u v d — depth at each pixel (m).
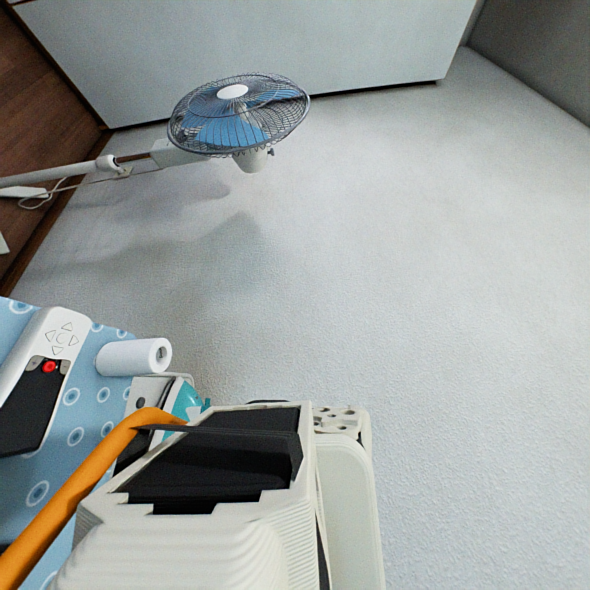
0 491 0.156
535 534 0.341
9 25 0.806
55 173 0.632
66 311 0.205
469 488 0.379
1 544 0.142
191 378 0.477
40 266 0.762
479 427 0.421
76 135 1.059
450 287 0.573
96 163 0.616
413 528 0.362
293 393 0.488
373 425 0.443
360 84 1.101
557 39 0.907
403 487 0.390
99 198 0.927
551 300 0.528
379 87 1.176
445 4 0.854
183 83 1.039
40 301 0.684
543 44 0.961
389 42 0.956
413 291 0.578
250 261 0.677
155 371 0.249
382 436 0.432
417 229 0.676
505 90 1.050
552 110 0.930
